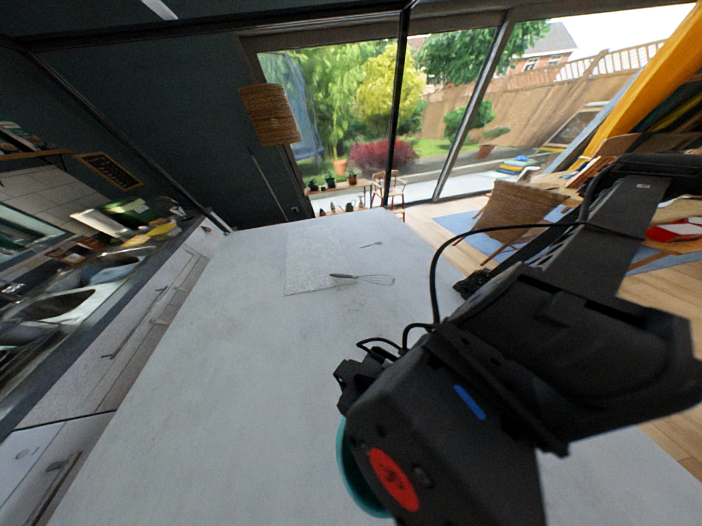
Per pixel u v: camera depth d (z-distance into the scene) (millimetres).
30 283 806
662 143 2298
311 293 719
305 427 404
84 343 547
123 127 1313
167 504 339
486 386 89
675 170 195
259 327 622
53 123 1083
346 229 1102
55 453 452
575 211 319
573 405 77
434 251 843
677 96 1926
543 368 79
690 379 57
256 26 537
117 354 630
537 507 53
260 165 1730
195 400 469
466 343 123
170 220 1212
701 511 277
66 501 356
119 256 1004
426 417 68
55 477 419
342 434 159
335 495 326
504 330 86
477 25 1296
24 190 883
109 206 1086
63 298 748
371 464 79
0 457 386
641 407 62
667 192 199
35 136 928
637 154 216
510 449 66
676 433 739
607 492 299
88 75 1086
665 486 297
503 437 70
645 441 336
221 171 1708
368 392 92
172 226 1053
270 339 582
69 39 501
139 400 483
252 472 359
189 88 1212
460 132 1925
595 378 67
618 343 68
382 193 2047
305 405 435
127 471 379
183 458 386
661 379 59
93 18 936
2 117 850
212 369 527
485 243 1841
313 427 402
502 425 80
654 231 1112
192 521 321
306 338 571
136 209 1186
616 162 212
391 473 71
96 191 1176
